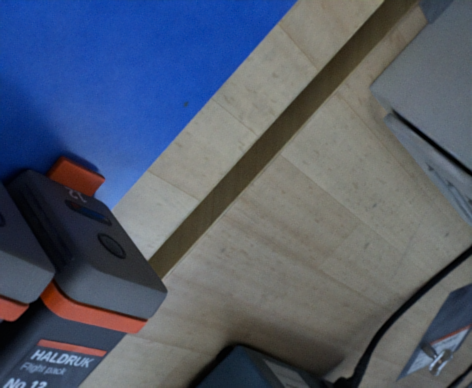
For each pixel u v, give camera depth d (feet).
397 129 1.225
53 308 0.815
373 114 1.338
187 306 1.378
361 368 1.911
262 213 1.328
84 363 0.923
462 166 1.550
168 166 1.094
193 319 1.421
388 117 1.239
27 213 0.875
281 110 1.171
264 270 1.465
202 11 0.933
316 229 1.484
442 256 1.992
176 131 1.045
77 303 0.825
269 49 1.062
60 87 0.877
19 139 0.890
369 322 1.983
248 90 1.092
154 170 1.081
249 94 1.099
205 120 1.077
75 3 0.817
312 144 1.283
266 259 1.442
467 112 1.168
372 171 1.469
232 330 1.546
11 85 0.835
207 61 0.994
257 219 1.331
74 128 0.930
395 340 2.201
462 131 1.162
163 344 1.414
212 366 1.596
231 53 1.012
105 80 0.910
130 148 1.012
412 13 1.212
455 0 1.240
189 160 1.113
